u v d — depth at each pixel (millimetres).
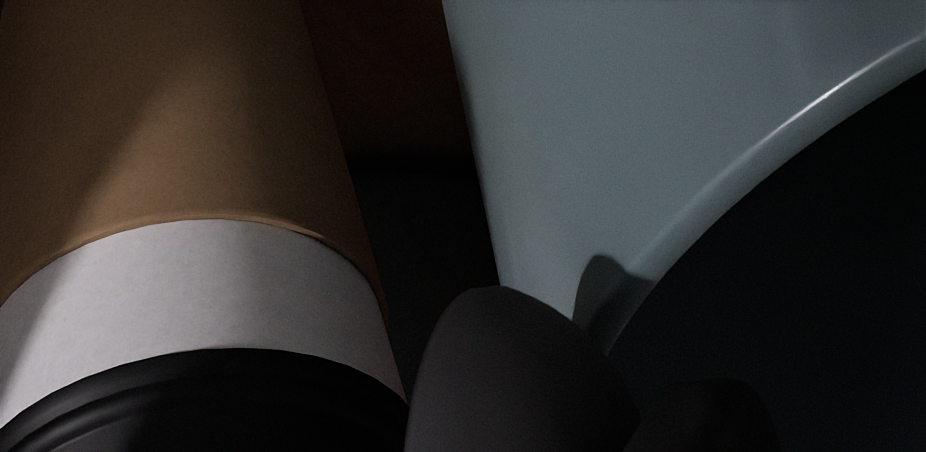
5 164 268
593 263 171
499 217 198
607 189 170
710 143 158
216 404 231
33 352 243
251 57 268
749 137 154
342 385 239
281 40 277
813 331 258
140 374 232
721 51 160
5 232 260
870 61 148
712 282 257
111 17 270
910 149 272
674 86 163
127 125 256
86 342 238
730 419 143
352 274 257
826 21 152
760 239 265
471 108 210
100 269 244
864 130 276
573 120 177
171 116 256
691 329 250
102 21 270
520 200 189
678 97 163
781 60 154
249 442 230
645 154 165
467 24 207
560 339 154
